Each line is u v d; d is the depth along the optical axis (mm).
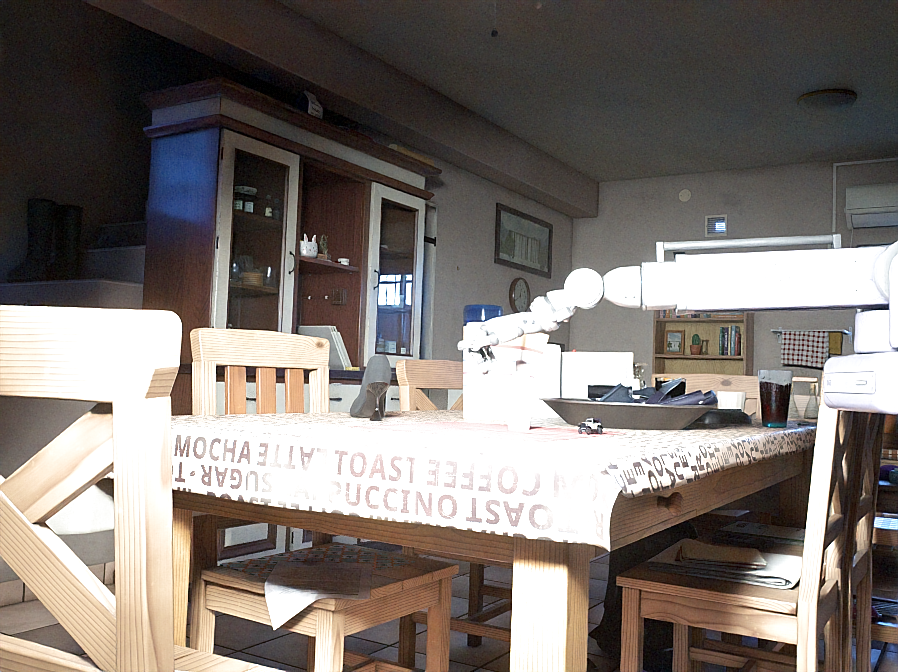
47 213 3705
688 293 1422
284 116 3649
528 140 6035
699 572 1937
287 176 3678
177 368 776
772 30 4041
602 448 1275
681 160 6415
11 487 861
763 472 2128
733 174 6628
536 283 6724
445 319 5589
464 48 4401
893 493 4134
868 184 6121
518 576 1130
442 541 1208
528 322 1496
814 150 6019
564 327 7178
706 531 2920
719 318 6363
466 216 5809
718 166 6548
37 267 3689
